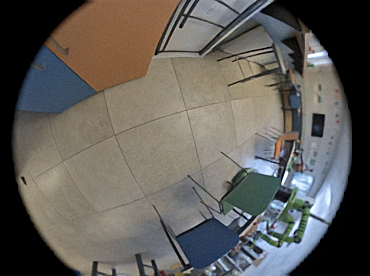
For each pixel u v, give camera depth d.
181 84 0.895
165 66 0.794
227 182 1.417
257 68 1.491
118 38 0.189
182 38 0.549
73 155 0.564
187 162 1.061
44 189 0.359
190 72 0.907
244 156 1.530
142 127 0.823
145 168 0.888
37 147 0.325
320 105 1.287
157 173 0.944
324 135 1.376
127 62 0.381
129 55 0.328
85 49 0.148
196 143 1.068
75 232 0.520
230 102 1.196
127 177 0.825
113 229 0.790
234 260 2.518
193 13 0.292
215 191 1.358
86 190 0.641
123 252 0.872
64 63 0.133
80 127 0.574
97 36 0.131
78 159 0.592
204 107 1.040
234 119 1.271
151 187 0.939
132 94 0.735
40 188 0.327
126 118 0.753
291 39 0.345
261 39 0.494
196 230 0.657
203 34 0.522
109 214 0.765
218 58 1.020
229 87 1.159
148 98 0.799
